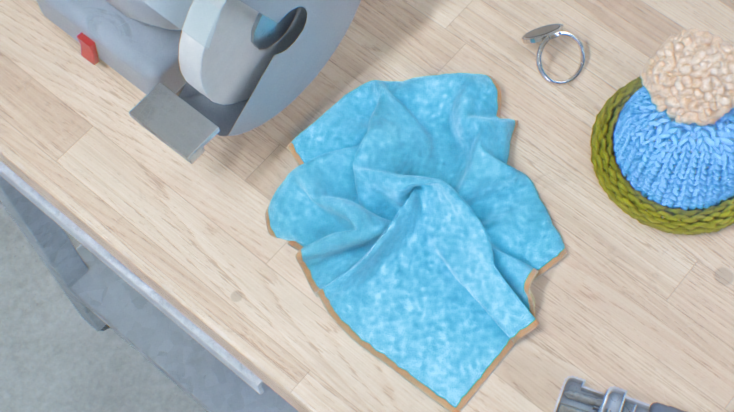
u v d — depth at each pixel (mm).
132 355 1884
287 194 962
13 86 1040
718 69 869
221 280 957
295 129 1012
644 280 943
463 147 989
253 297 950
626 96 991
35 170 1005
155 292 1007
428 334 929
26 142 1016
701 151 900
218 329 940
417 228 959
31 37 1060
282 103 970
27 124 1023
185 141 895
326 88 1027
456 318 934
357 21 1054
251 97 921
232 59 896
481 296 921
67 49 1054
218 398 1643
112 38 992
